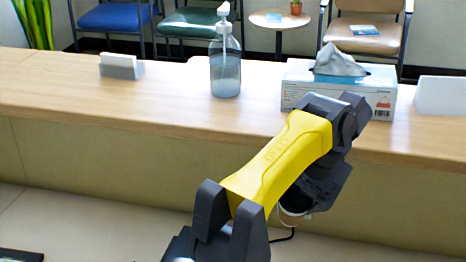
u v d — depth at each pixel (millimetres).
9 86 1168
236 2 3640
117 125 1045
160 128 1020
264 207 616
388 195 1105
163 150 1204
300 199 918
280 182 648
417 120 1009
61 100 1104
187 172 1219
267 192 619
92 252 1166
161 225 1244
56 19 3825
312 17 3635
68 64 1277
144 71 1234
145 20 3513
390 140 945
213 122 1012
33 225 1250
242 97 1106
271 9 3538
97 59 1303
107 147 1244
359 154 932
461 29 3414
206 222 621
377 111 1002
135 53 4160
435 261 1130
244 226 583
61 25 3897
